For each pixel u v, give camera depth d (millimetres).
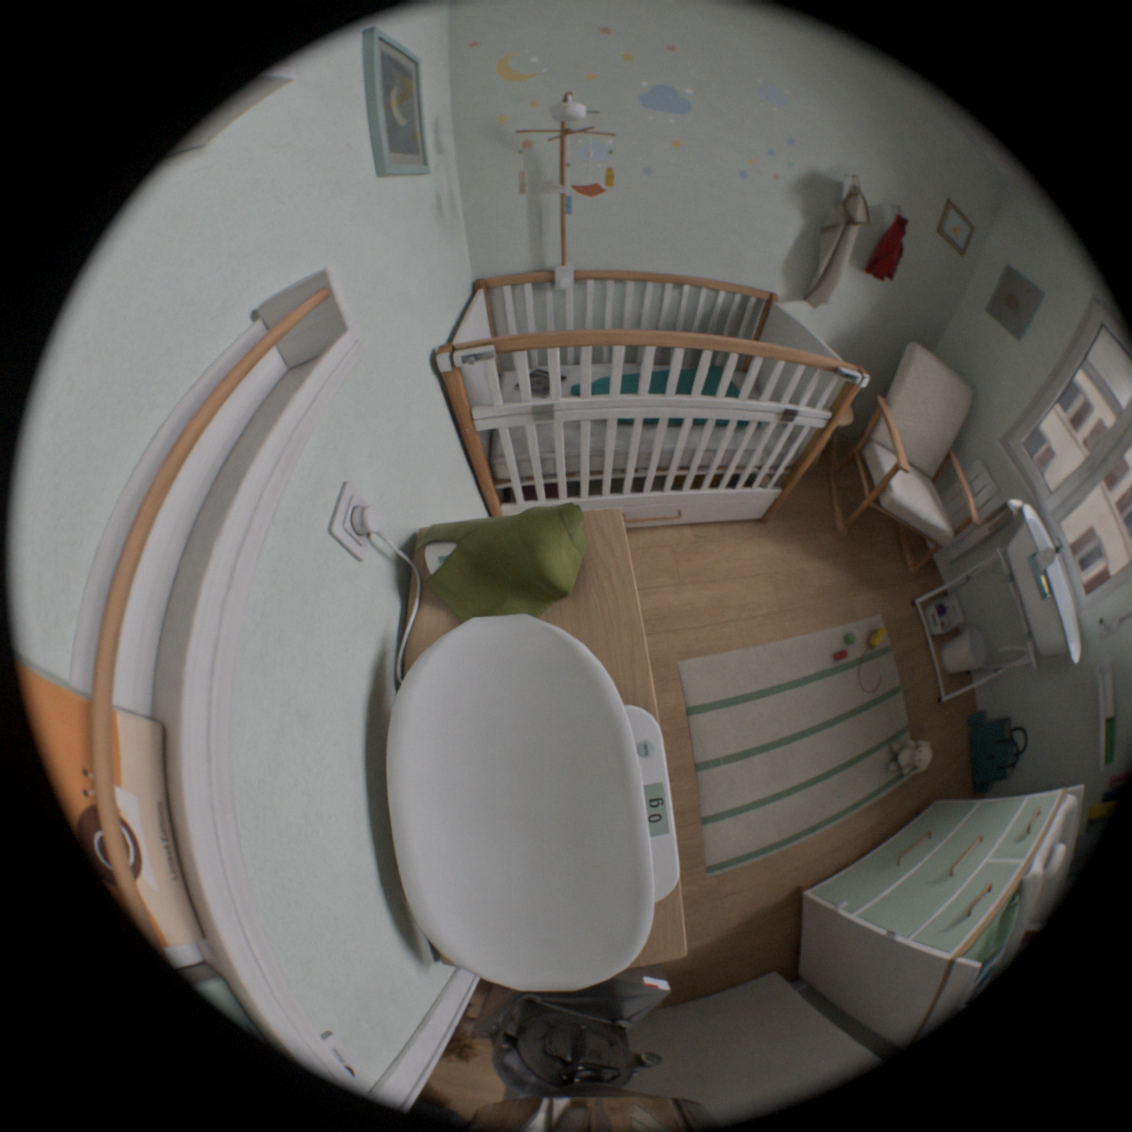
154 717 62
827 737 1048
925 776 873
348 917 147
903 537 1488
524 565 473
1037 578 484
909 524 1174
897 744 959
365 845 243
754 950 591
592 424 1143
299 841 154
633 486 1516
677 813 952
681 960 609
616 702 359
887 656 1197
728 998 415
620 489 1471
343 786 255
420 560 540
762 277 996
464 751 349
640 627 496
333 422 324
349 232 240
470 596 497
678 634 1279
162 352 63
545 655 405
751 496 1337
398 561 511
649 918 227
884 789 889
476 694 384
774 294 1021
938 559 1444
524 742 362
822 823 866
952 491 1222
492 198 675
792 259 888
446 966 227
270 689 196
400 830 267
